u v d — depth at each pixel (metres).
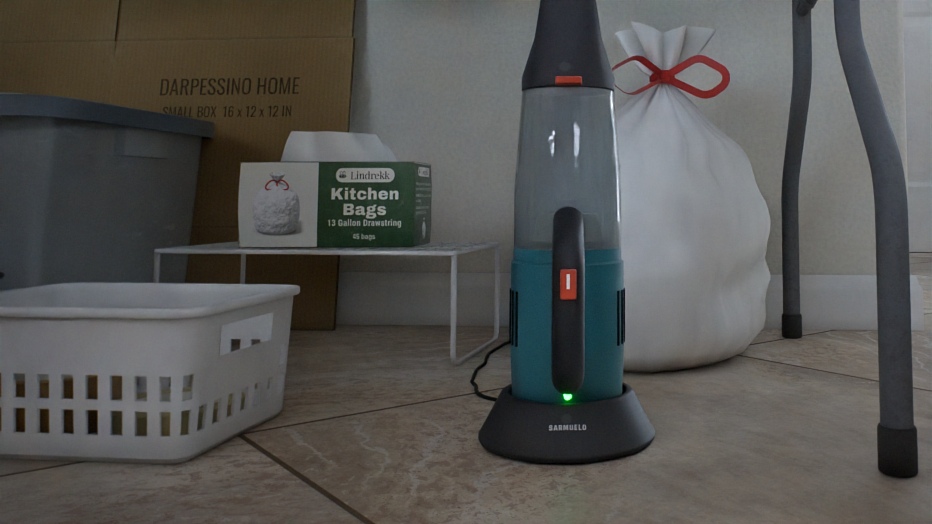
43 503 0.571
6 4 1.444
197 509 0.560
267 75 1.387
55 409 0.660
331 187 1.108
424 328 1.330
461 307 1.360
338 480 0.617
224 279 1.333
